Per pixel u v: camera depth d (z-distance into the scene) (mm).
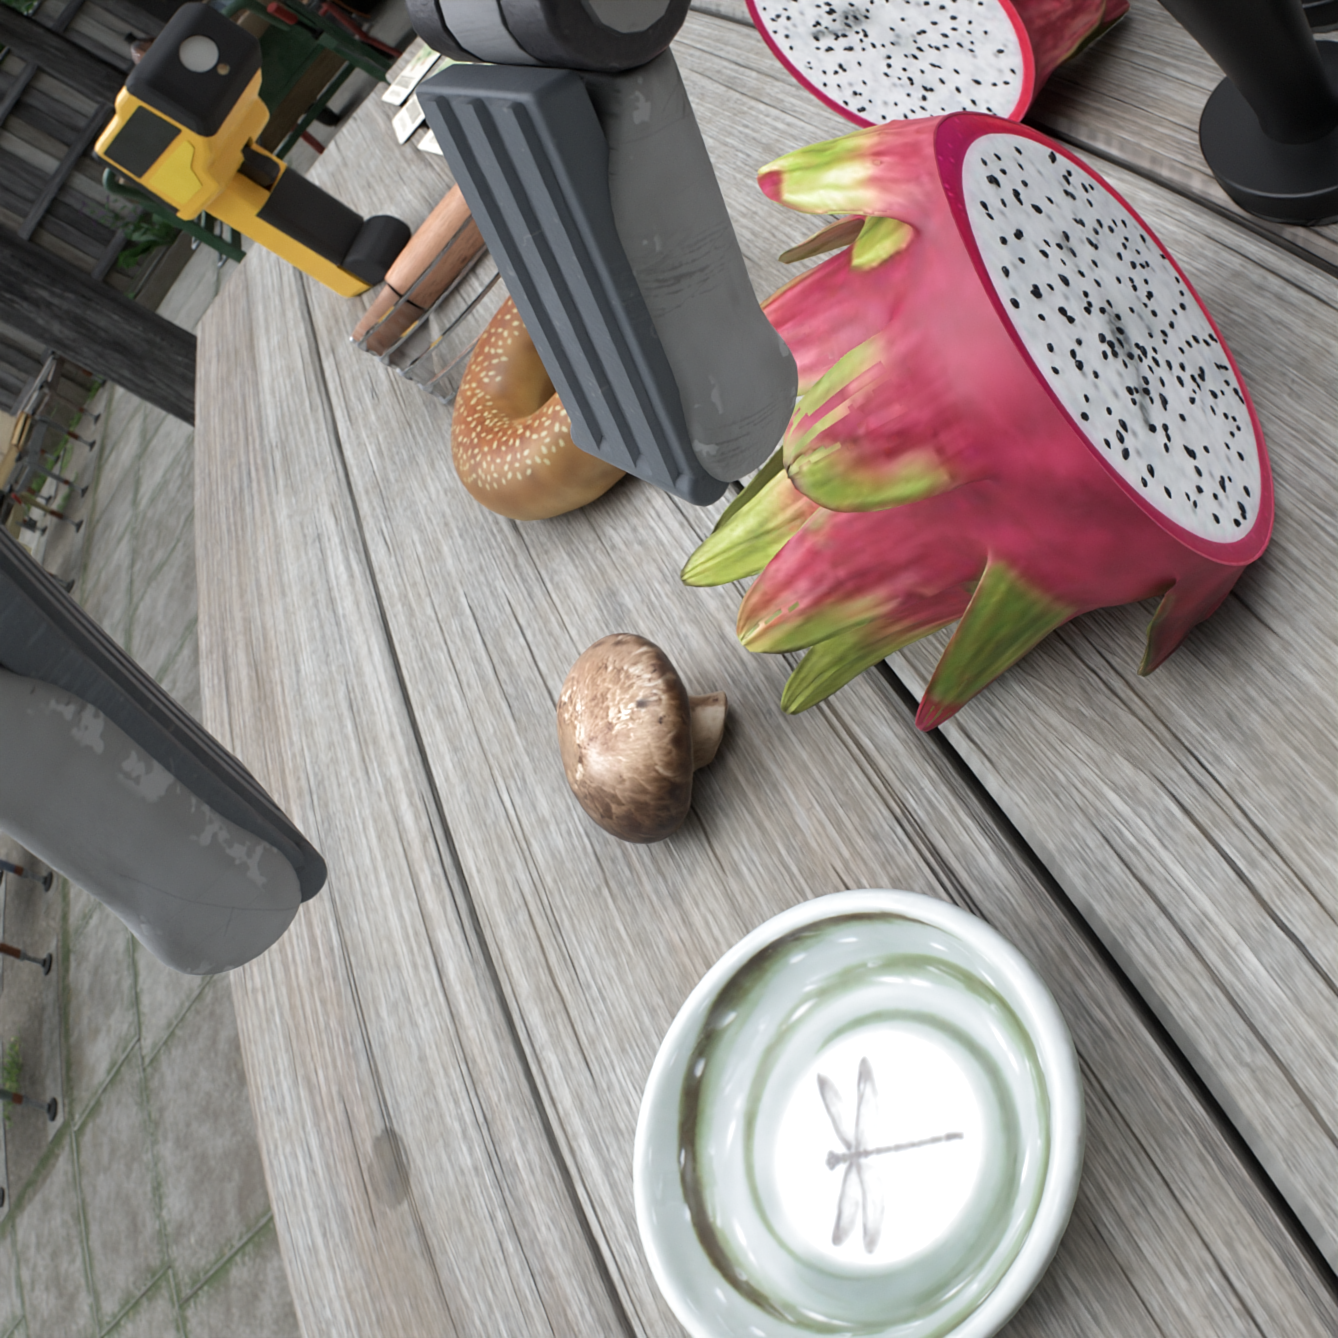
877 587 199
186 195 535
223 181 522
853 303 180
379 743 406
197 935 71
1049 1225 161
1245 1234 158
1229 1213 162
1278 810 185
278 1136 361
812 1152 214
